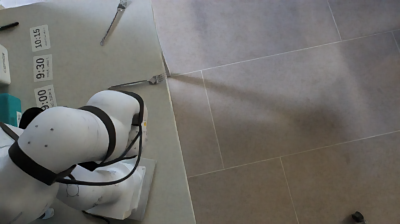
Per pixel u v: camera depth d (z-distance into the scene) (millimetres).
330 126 1601
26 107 850
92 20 913
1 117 787
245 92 1648
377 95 1640
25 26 910
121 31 904
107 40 897
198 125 1606
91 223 776
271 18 1754
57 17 917
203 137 1591
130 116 479
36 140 318
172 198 789
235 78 1668
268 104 1631
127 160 798
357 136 1588
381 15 1754
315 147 1575
